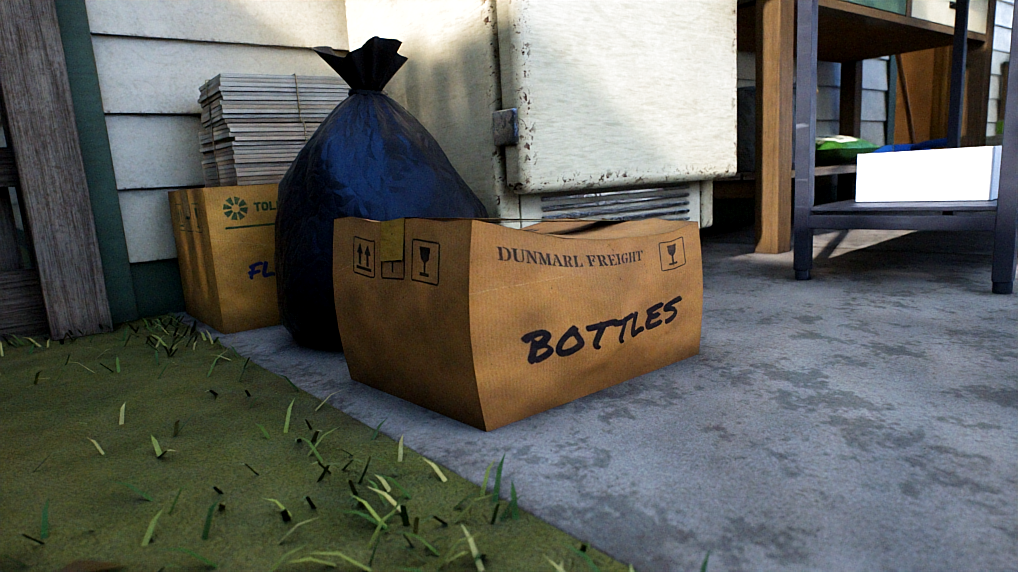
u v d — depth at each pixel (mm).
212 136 1283
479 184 1244
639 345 801
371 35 1461
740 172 1997
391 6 1378
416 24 1318
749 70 2635
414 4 1311
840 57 2828
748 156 2059
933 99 4098
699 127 1422
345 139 1002
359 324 807
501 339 659
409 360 738
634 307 771
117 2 1315
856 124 3026
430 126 1339
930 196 1321
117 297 1365
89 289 1253
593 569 403
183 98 1405
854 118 3008
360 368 840
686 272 847
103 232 1336
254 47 1491
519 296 664
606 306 734
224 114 1227
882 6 2025
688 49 1371
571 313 711
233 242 1185
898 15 2095
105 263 1345
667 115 1354
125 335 1201
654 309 807
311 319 991
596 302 727
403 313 723
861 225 1284
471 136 1238
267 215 1216
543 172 1169
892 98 3414
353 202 961
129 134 1358
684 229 840
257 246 1211
